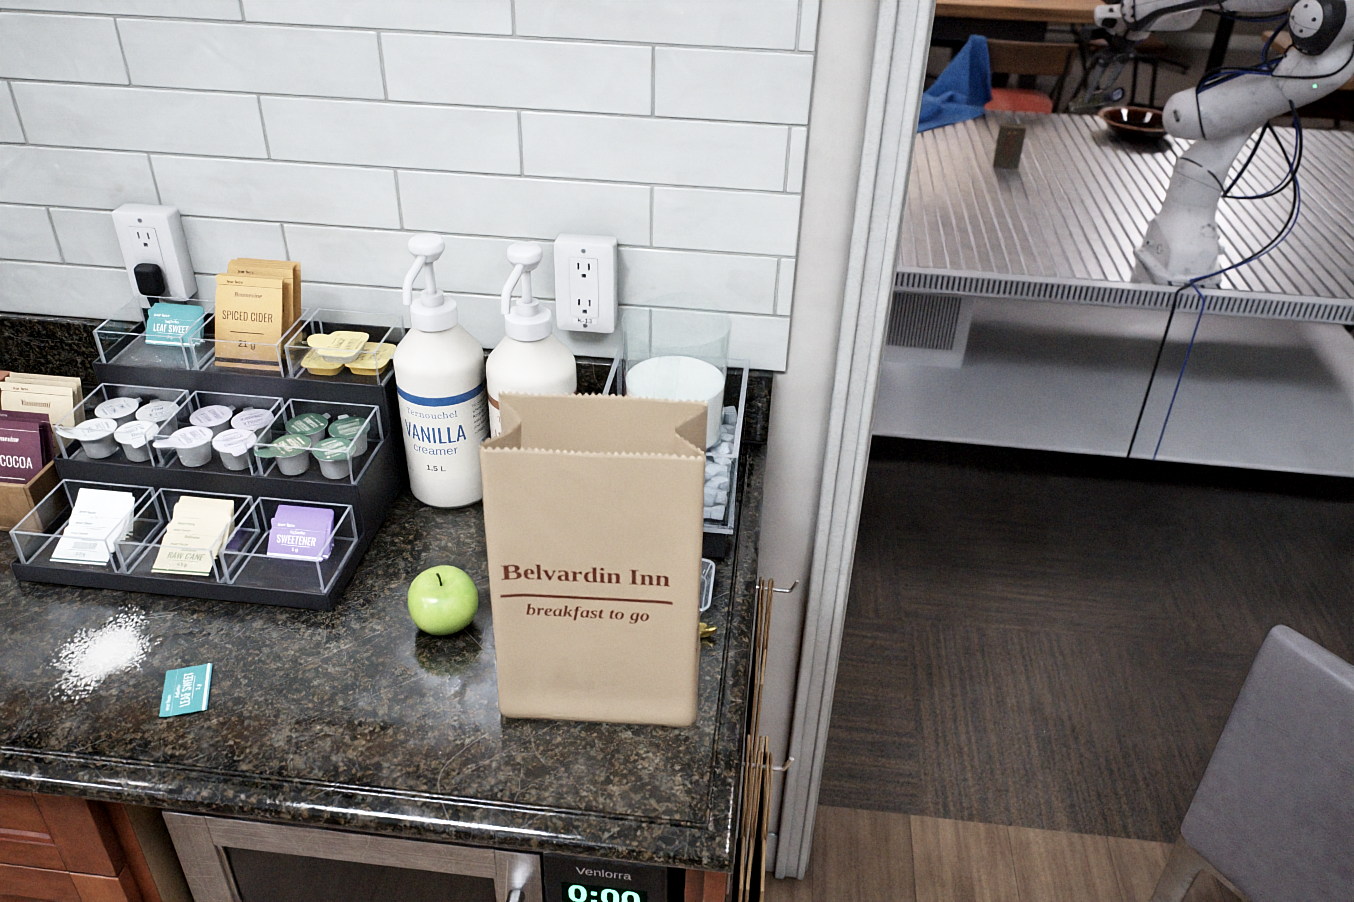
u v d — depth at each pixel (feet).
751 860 3.591
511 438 2.902
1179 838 5.467
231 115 4.159
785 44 3.785
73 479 3.973
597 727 3.303
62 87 4.175
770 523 4.965
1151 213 8.965
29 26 4.057
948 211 8.886
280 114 4.134
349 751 3.202
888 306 4.309
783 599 5.206
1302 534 9.176
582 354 4.561
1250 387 9.722
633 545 2.953
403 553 3.974
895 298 9.593
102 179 4.371
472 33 3.889
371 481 3.968
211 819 3.520
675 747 3.245
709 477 3.961
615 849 2.996
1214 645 8.013
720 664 3.540
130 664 3.474
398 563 3.926
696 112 3.948
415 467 4.127
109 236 4.509
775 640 5.357
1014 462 9.987
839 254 4.213
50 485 4.014
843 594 5.069
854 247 4.115
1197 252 7.777
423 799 3.085
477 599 3.610
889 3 3.629
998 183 9.482
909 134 3.869
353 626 3.646
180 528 3.874
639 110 3.969
